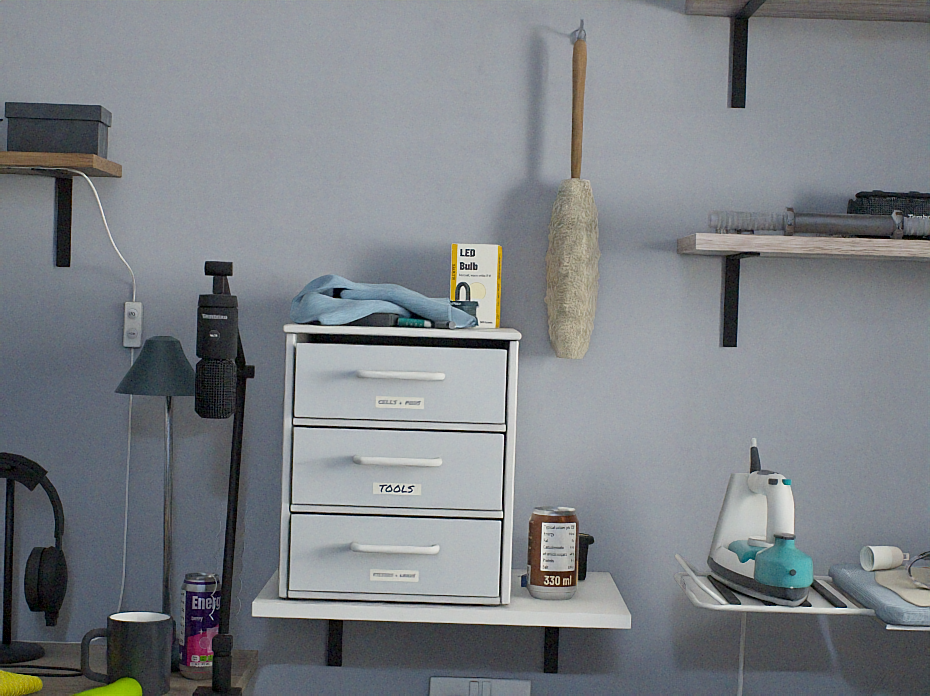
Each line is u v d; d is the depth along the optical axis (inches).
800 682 105.38
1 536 105.39
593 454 105.10
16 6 104.62
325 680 105.51
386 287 99.50
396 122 104.68
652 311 104.88
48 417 105.21
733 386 104.97
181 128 104.75
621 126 104.62
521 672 105.44
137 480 105.27
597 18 104.47
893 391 104.93
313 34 104.57
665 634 105.35
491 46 104.54
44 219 104.92
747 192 104.68
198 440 105.20
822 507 105.12
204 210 104.86
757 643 105.33
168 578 100.33
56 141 99.46
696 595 91.84
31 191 104.88
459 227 104.81
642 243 104.78
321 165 104.76
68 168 98.35
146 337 105.06
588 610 91.77
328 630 105.44
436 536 91.25
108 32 104.63
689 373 104.96
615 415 105.04
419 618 90.96
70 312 105.05
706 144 104.62
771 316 104.85
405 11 104.52
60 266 104.85
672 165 104.66
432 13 104.51
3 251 104.98
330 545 91.29
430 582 91.31
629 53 104.51
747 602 90.14
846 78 104.49
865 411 104.96
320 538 91.28
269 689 105.54
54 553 98.66
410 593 91.36
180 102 104.71
